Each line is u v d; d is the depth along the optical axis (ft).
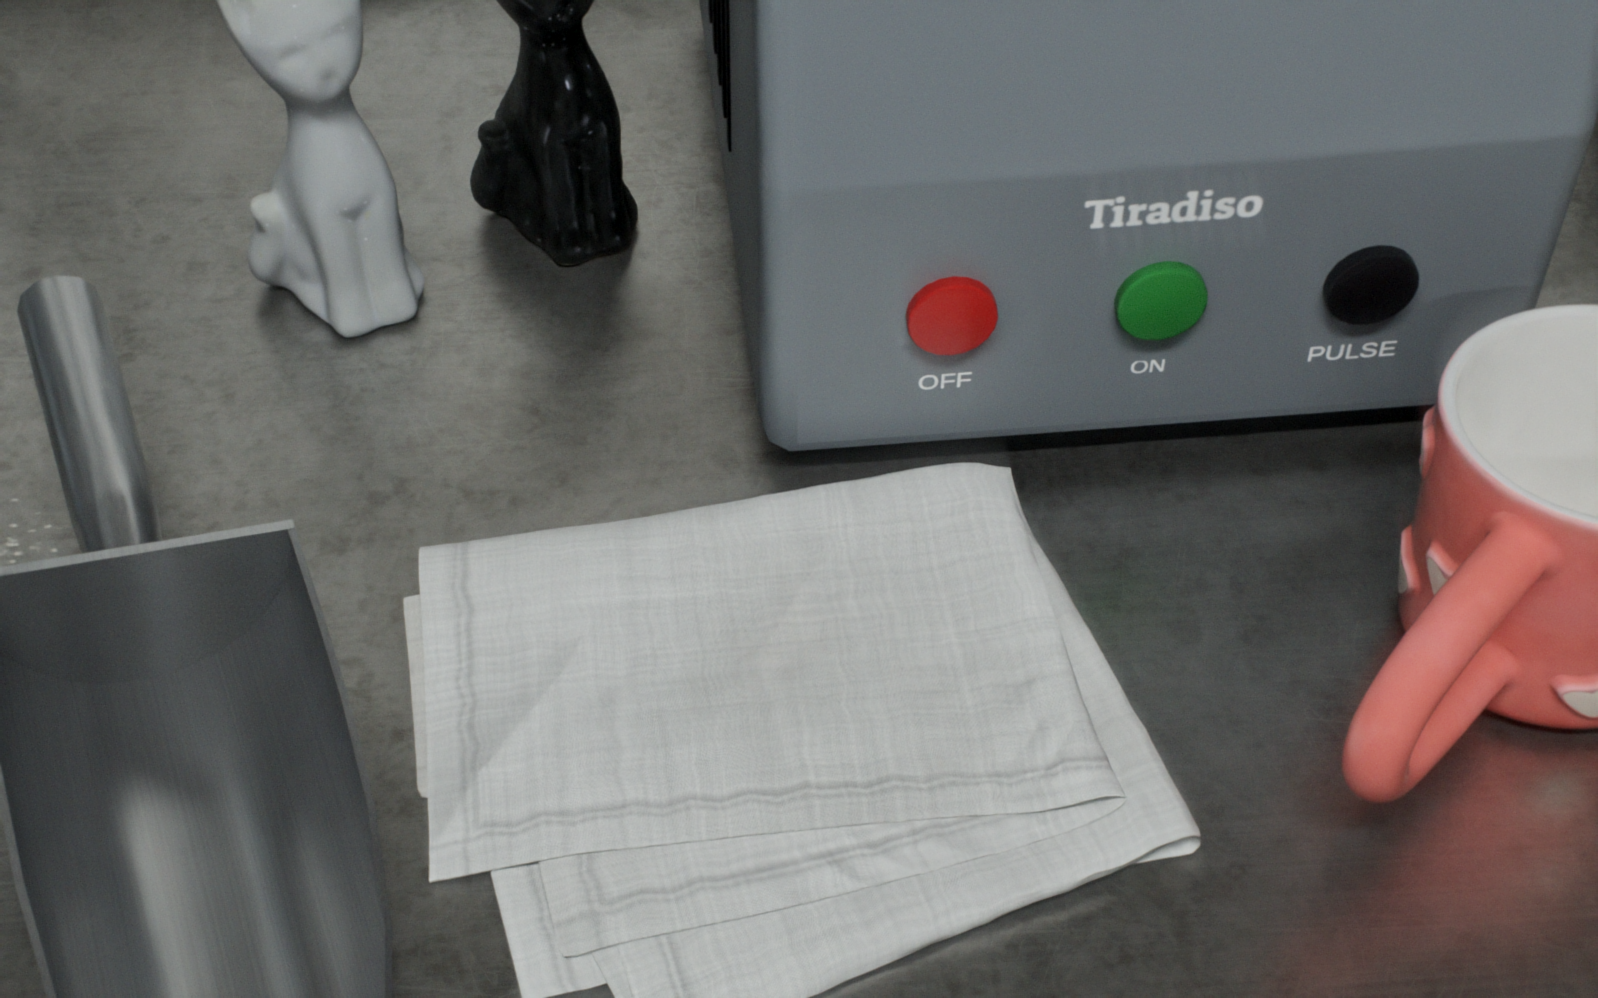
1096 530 2.073
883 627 1.954
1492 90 1.900
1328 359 2.075
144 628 1.904
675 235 2.362
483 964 1.756
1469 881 1.813
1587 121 1.926
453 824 1.834
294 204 2.185
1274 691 1.944
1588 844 1.839
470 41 2.596
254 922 1.775
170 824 1.838
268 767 1.859
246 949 1.759
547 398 2.192
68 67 2.553
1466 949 1.770
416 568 2.039
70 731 1.869
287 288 2.292
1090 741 1.852
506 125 2.282
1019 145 1.880
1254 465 2.130
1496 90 1.900
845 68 1.834
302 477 2.118
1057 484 2.113
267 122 2.490
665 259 2.336
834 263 1.936
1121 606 2.009
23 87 2.527
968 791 1.842
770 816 1.825
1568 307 1.890
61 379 2.004
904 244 1.930
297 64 2.050
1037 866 1.792
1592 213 2.381
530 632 1.945
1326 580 2.031
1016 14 1.828
